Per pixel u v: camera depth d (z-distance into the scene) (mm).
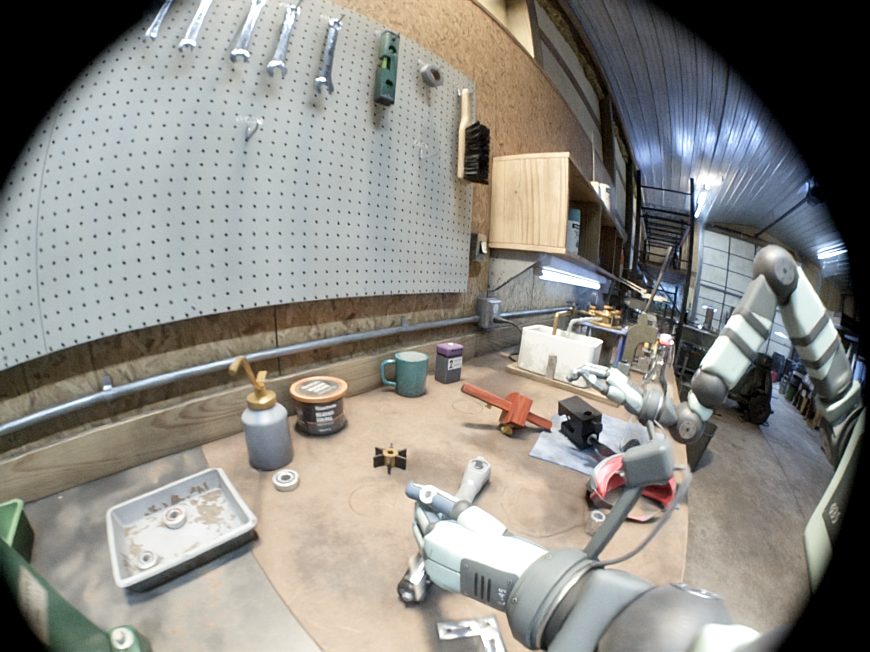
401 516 385
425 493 220
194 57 208
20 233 134
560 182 748
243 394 531
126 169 240
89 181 201
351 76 422
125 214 272
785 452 1707
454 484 452
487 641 216
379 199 602
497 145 870
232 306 461
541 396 789
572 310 975
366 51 407
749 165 2152
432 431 601
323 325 643
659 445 109
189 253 376
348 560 311
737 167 2472
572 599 108
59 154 133
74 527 226
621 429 616
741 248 5352
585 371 444
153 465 407
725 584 776
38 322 207
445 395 768
